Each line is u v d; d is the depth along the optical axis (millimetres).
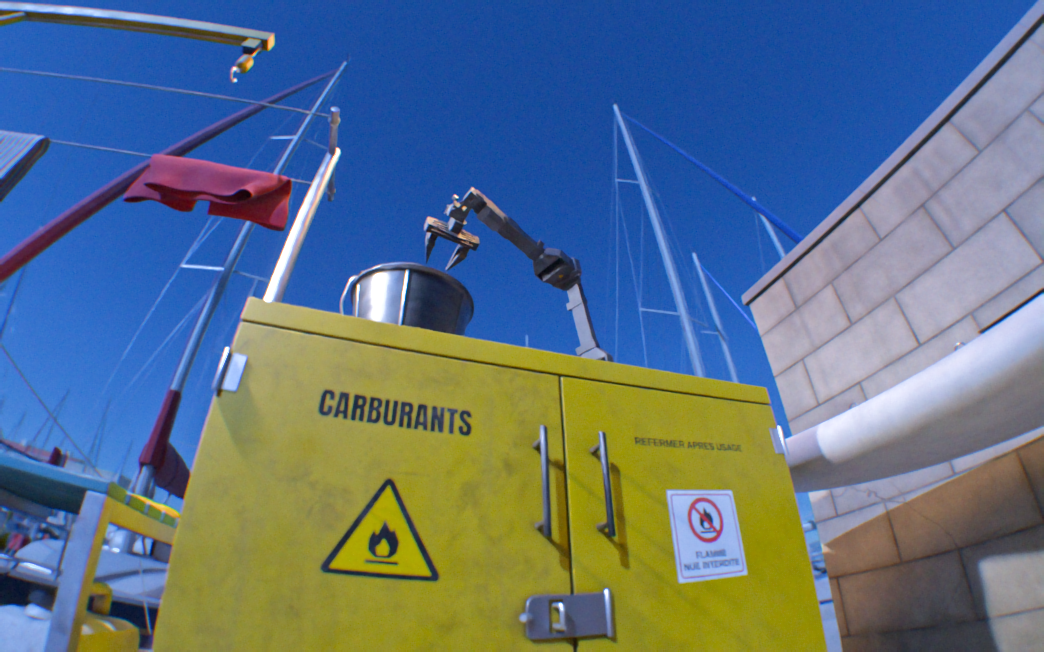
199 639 399
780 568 724
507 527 616
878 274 1570
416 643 489
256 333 638
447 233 1117
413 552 552
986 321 1128
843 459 907
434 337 751
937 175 1340
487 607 544
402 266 956
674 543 687
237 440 545
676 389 879
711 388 917
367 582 511
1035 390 555
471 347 766
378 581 517
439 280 980
